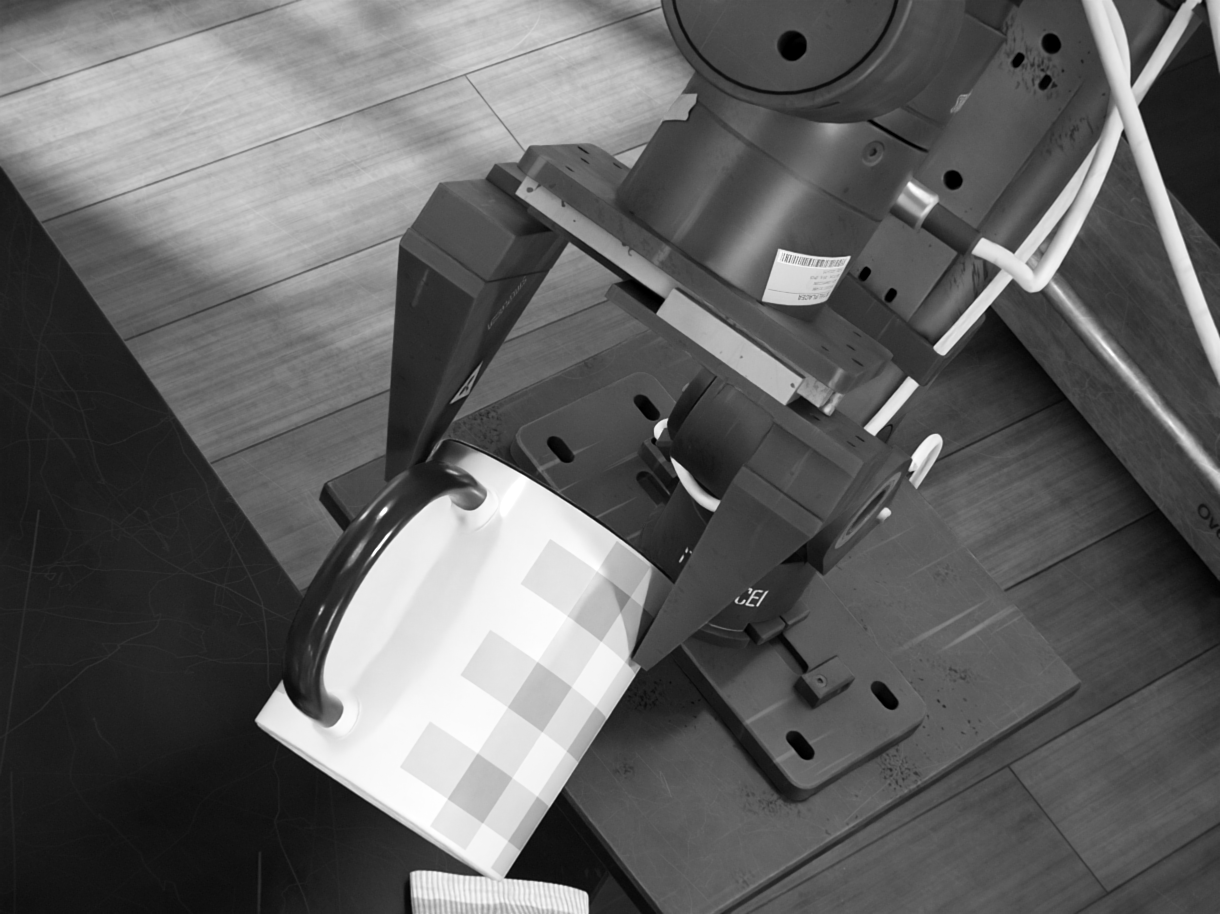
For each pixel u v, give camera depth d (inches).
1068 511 99.54
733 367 30.39
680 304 30.44
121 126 96.85
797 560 46.16
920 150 30.89
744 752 47.04
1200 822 93.89
